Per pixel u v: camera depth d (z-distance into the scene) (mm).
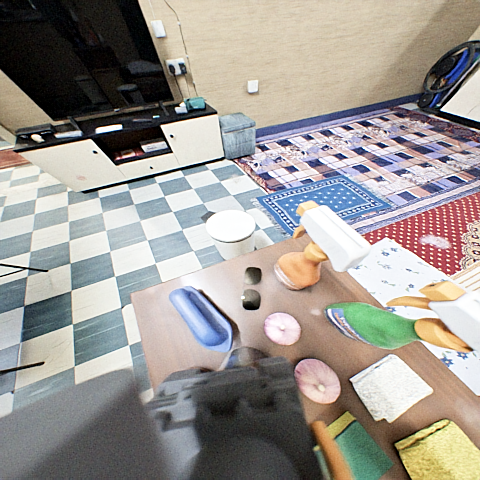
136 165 1543
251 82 1552
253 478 56
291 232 1291
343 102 2106
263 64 1487
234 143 1669
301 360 272
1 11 818
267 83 1627
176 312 320
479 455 202
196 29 1180
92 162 1391
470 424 226
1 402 813
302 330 295
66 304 1060
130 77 1163
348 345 280
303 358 273
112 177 1563
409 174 1608
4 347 941
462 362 428
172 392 92
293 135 2099
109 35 985
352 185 1546
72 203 1575
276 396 81
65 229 1402
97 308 1039
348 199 1454
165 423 76
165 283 352
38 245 1322
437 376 254
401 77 2084
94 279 1145
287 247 388
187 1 1068
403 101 2428
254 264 368
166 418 78
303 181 1613
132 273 1159
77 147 1264
